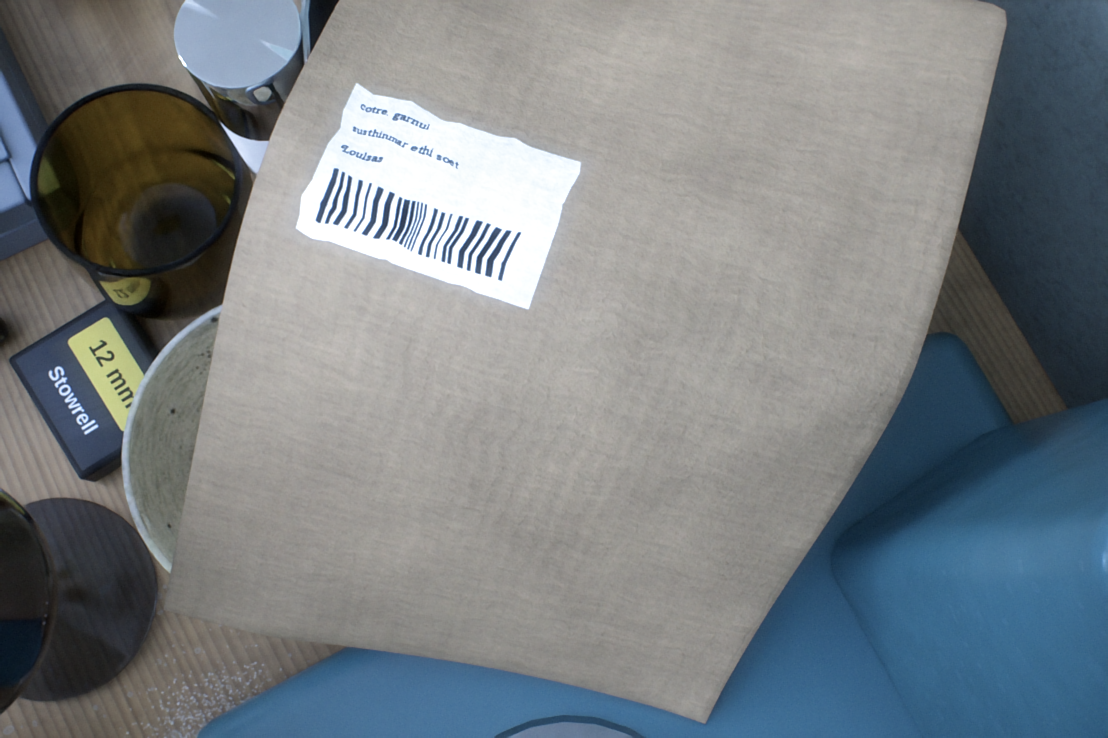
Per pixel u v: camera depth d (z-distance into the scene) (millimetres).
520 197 348
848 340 347
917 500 417
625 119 361
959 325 515
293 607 407
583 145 356
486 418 361
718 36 376
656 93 366
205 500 389
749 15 378
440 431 366
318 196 344
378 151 348
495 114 358
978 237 564
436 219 344
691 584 401
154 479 432
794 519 378
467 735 438
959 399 472
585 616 414
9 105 469
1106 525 253
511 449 367
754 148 357
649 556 393
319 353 358
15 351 494
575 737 436
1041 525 282
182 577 403
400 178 347
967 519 335
